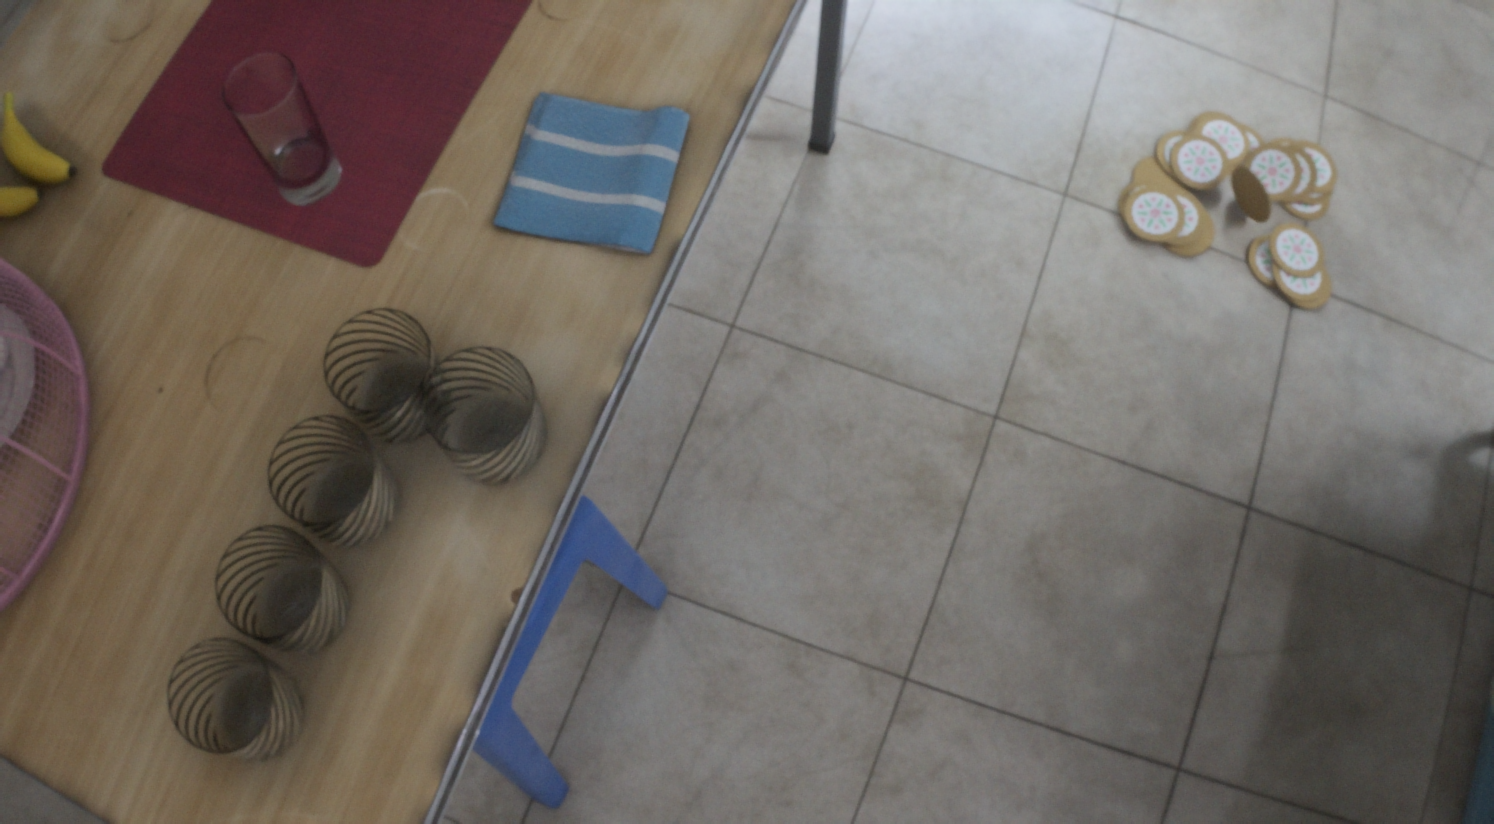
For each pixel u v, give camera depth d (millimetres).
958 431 1791
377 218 1058
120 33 1146
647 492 1755
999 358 1834
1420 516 1742
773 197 1931
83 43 1143
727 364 1827
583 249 1048
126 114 1107
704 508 1747
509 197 1058
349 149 1085
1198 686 1652
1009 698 1649
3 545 944
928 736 1630
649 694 1650
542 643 1674
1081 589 1705
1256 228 1923
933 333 1848
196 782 878
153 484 968
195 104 1107
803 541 1730
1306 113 2013
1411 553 1721
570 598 1698
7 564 938
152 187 1073
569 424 990
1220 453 1780
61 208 1068
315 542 952
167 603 930
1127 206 1913
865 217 1919
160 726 893
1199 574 1712
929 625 1687
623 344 1016
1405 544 1726
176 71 1123
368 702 906
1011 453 1779
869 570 1715
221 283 1037
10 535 948
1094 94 2015
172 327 1021
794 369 1825
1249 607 1693
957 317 1858
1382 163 1979
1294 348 1845
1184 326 1856
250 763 885
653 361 1828
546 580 1249
